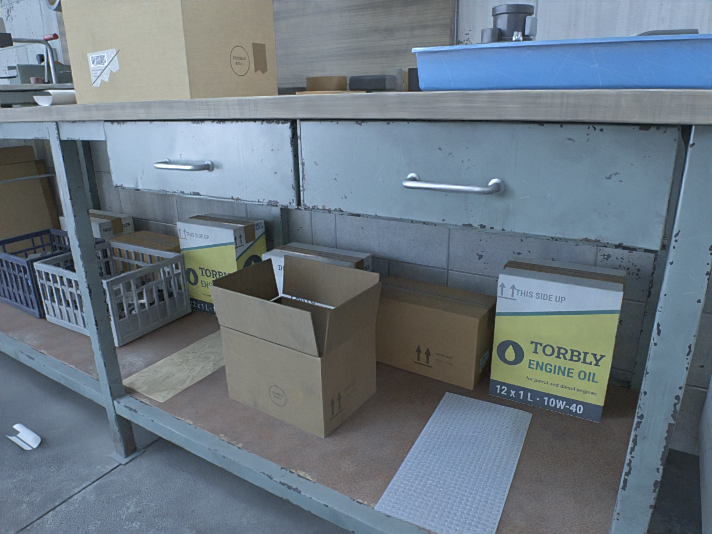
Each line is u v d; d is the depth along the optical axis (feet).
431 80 1.931
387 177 2.101
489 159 1.852
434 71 1.912
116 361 4.033
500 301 3.762
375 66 4.489
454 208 1.982
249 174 2.510
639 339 3.915
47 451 4.360
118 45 3.124
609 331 3.419
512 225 1.878
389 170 2.087
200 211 6.542
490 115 1.692
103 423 4.756
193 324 5.430
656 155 1.560
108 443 4.470
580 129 1.658
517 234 1.943
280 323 3.398
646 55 1.542
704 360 3.877
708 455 3.297
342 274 4.034
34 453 4.333
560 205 1.764
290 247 5.125
